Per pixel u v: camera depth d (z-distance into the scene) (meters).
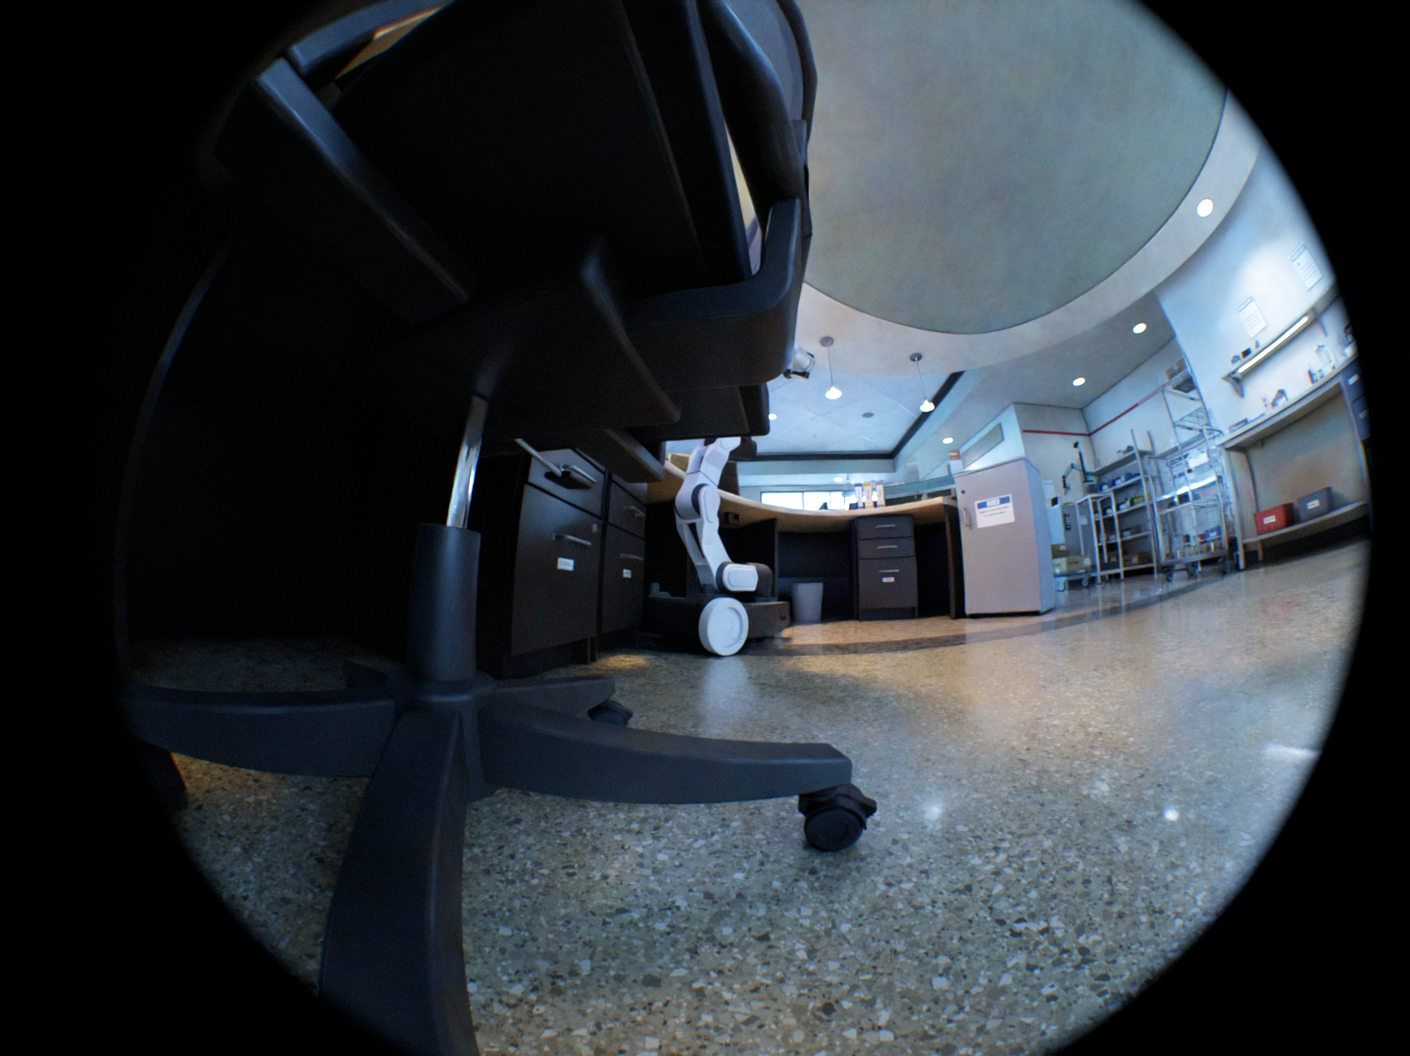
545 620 0.716
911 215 1.729
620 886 0.168
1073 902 0.067
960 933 0.090
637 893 0.163
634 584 1.317
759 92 0.135
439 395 0.249
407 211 0.106
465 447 0.244
